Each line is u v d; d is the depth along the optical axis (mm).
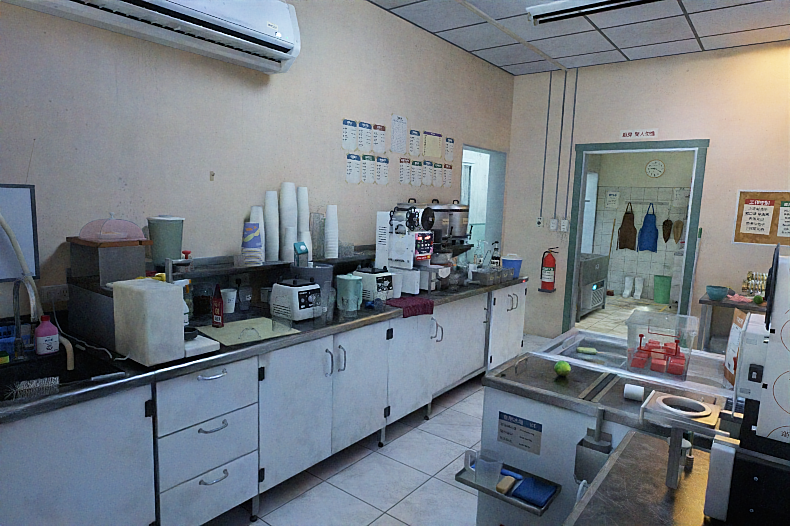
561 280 5485
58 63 2165
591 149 5159
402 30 3982
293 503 2447
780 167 4246
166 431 1881
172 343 1866
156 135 2532
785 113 4196
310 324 2549
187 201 2701
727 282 4546
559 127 5361
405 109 4121
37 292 2147
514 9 3697
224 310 2724
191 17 2353
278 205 3110
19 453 1510
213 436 2048
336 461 2850
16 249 2075
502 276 4112
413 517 2372
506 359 4306
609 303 7767
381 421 2959
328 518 2342
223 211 2881
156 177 2554
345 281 2867
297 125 3243
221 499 2112
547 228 5533
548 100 5391
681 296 4769
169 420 1886
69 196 2253
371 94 3773
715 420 1130
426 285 3568
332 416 2612
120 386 1716
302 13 3178
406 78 4088
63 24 2164
